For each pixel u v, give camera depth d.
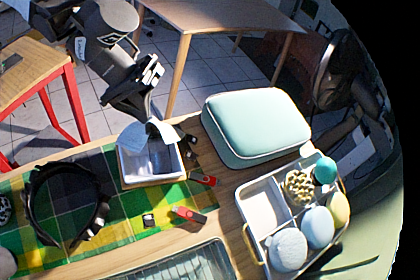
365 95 0.360
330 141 0.644
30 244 0.428
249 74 1.737
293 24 0.994
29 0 0.224
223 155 0.471
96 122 1.490
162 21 1.905
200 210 0.460
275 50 1.477
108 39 0.250
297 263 0.364
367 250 0.257
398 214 0.170
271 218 0.452
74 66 1.689
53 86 1.619
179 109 1.542
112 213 0.455
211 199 0.468
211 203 0.465
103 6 0.212
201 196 0.470
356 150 0.806
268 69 1.789
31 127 1.479
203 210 0.460
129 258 0.426
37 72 0.606
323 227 0.378
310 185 0.457
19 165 1.099
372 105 0.341
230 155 0.449
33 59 0.632
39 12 0.241
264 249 0.427
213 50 1.837
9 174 0.483
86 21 0.239
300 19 2.774
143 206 0.461
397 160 0.401
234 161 0.452
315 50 1.079
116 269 0.418
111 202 0.462
